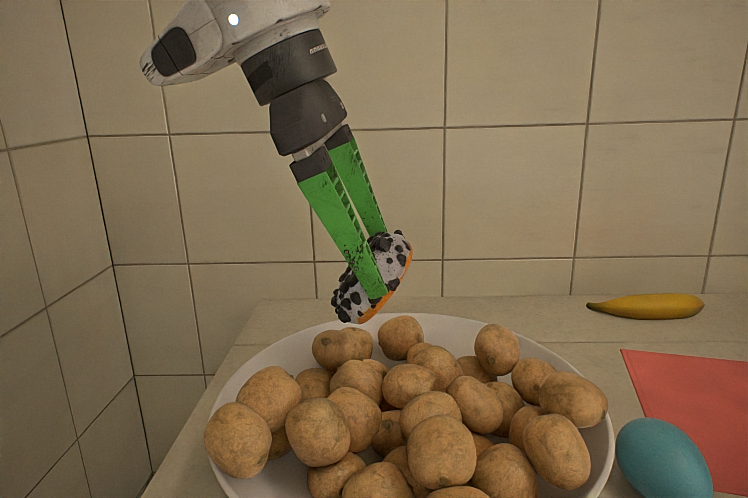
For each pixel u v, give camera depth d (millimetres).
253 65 333
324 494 368
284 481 409
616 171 734
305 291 807
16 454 596
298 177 314
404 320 547
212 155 746
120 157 751
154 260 799
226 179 756
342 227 335
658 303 692
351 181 423
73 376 702
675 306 690
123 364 830
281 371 402
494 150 731
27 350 616
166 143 743
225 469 345
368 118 723
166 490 428
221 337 836
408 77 704
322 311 758
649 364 592
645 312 694
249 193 761
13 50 602
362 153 738
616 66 692
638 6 669
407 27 685
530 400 444
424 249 779
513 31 682
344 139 411
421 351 483
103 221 780
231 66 707
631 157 728
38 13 646
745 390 539
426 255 782
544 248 773
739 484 416
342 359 472
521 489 348
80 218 723
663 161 728
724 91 697
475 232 768
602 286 788
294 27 325
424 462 329
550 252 774
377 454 449
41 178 645
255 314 755
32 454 622
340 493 369
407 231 771
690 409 511
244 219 774
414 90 709
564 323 700
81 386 719
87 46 706
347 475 373
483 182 745
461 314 736
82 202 728
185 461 461
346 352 473
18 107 608
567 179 740
